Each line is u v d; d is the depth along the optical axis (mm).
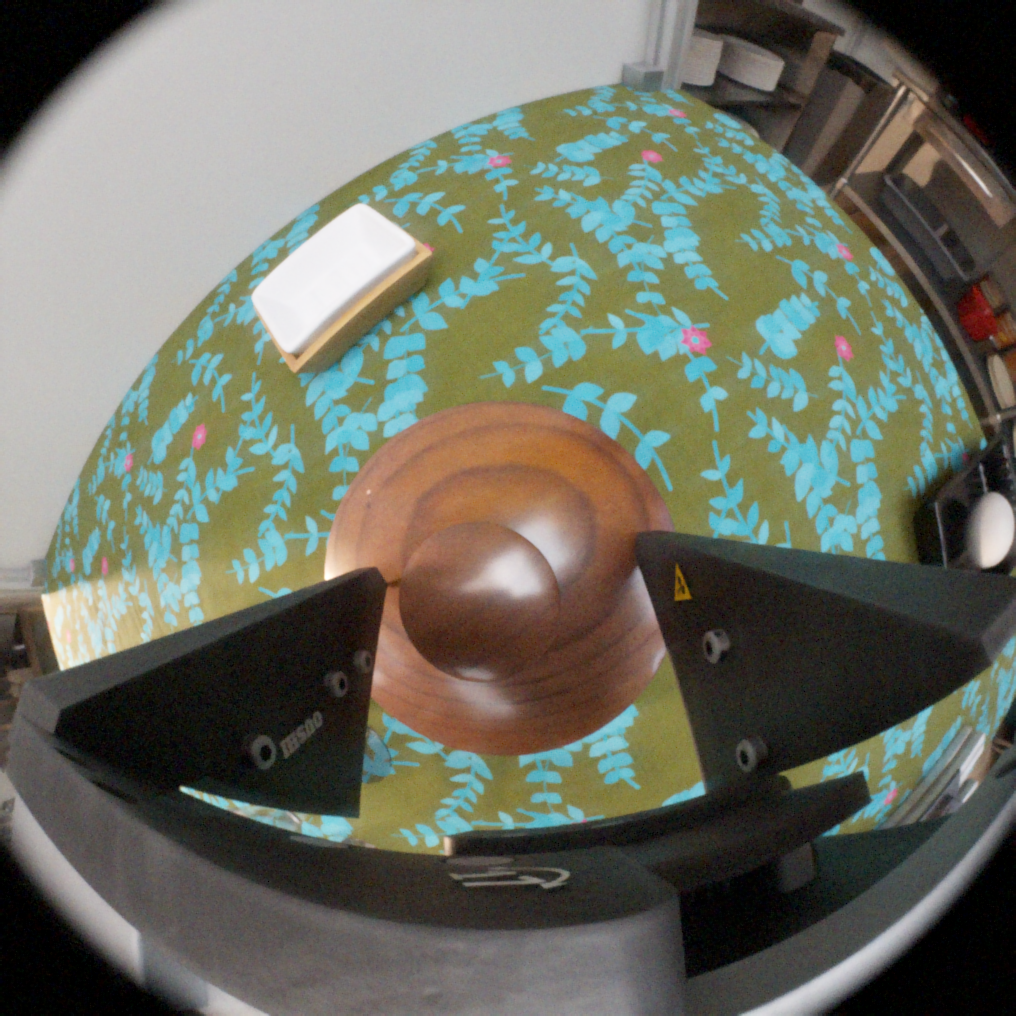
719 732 54
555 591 89
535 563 89
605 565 108
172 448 267
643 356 221
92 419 269
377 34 127
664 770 193
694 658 68
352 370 245
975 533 141
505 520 110
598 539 109
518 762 206
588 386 224
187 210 186
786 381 207
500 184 250
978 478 164
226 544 247
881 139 482
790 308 210
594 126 249
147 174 125
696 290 221
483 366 233
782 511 200
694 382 216
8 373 123
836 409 200
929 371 184
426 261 212
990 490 153
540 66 215
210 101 108
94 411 265
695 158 233
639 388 220
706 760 58
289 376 253
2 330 92
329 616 77
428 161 264
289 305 231
